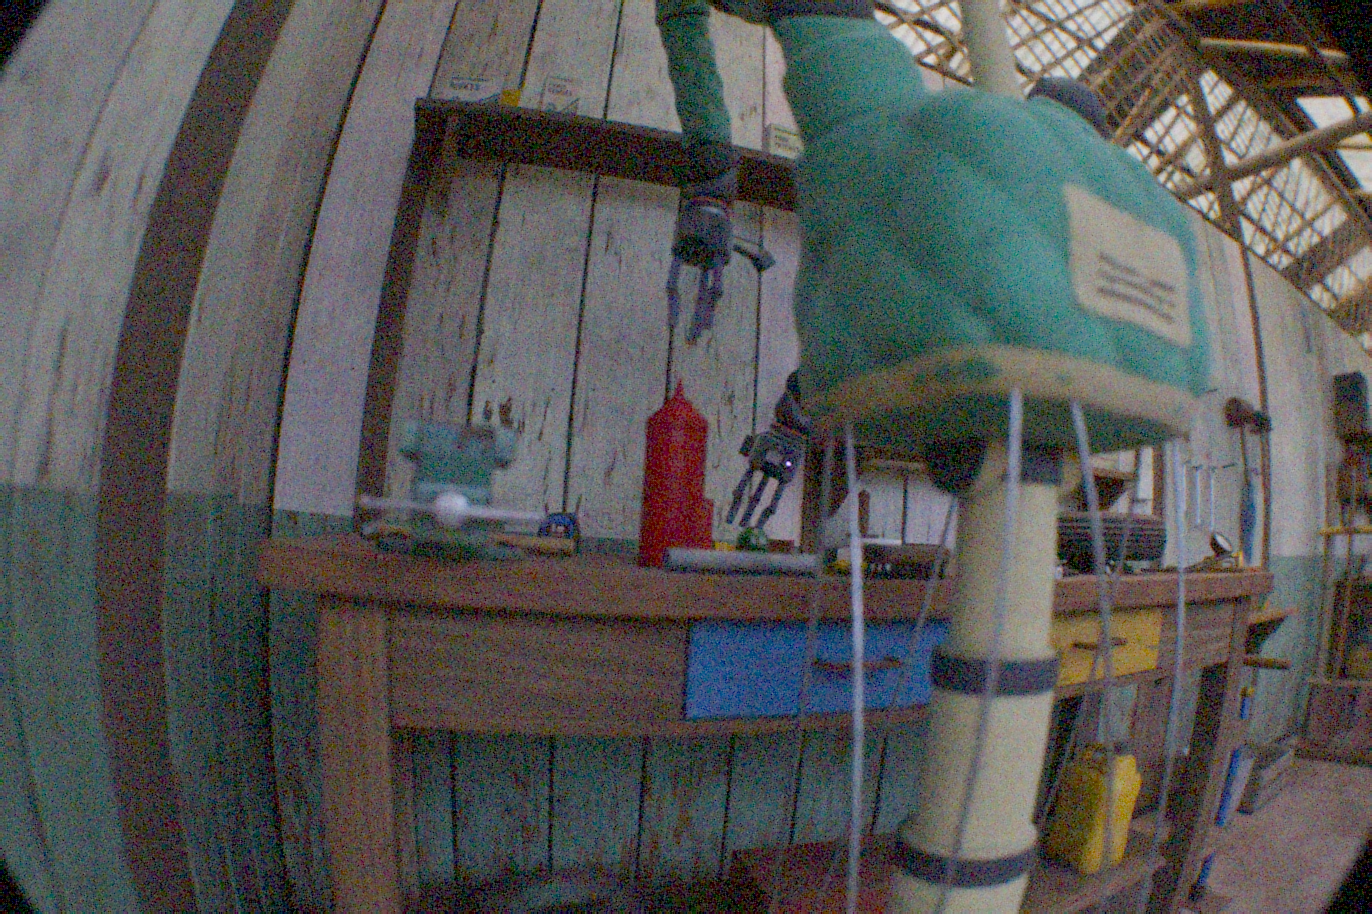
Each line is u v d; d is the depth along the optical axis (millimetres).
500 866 1242
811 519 1468
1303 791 1585
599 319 1383
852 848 521
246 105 717
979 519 596
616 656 769
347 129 1253
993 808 540
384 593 661
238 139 736
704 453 920
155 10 392
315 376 1217
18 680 336
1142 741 1789
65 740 397
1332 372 2515
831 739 1464
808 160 617
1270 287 2280
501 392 1319
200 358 760
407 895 1063
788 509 1469
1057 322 447
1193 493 1885
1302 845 1201
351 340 1241
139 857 498
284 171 968
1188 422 534
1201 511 1897
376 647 690
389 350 1250
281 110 864
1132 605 959
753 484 1451
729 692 799
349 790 665
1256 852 1288
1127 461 1806
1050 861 1263
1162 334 477
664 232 1435
